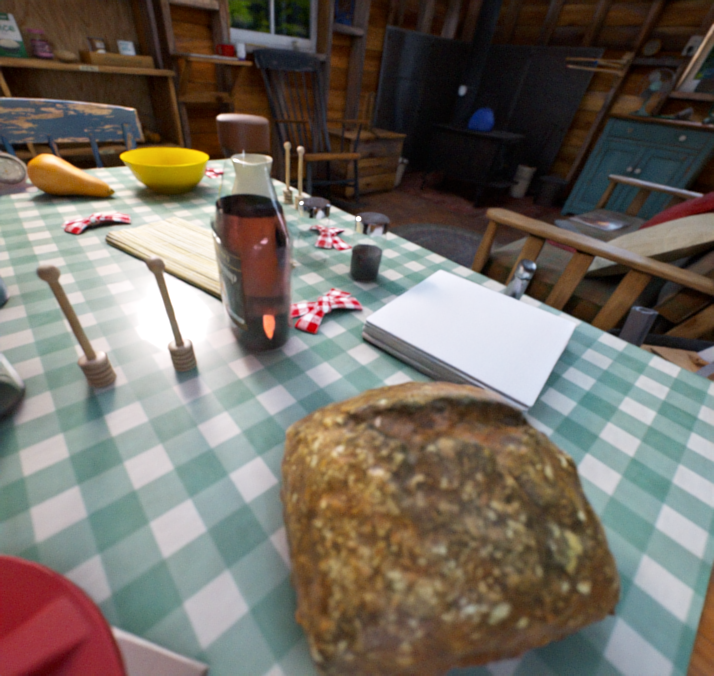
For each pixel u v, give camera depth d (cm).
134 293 38.9
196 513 20.9
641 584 19.9
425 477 15.0
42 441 23.8
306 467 17.8
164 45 215.1
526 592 13.5
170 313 26.7
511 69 347.4
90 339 32.3
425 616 13.0
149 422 25.7
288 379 30.4
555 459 17.9
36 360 29.7
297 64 258.6
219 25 223.6
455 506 14.4
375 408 19.2
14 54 167.3
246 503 21.6
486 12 271.3
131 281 40.8
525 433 17.8
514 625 13.6
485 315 36.5
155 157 69.9
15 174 60.2
